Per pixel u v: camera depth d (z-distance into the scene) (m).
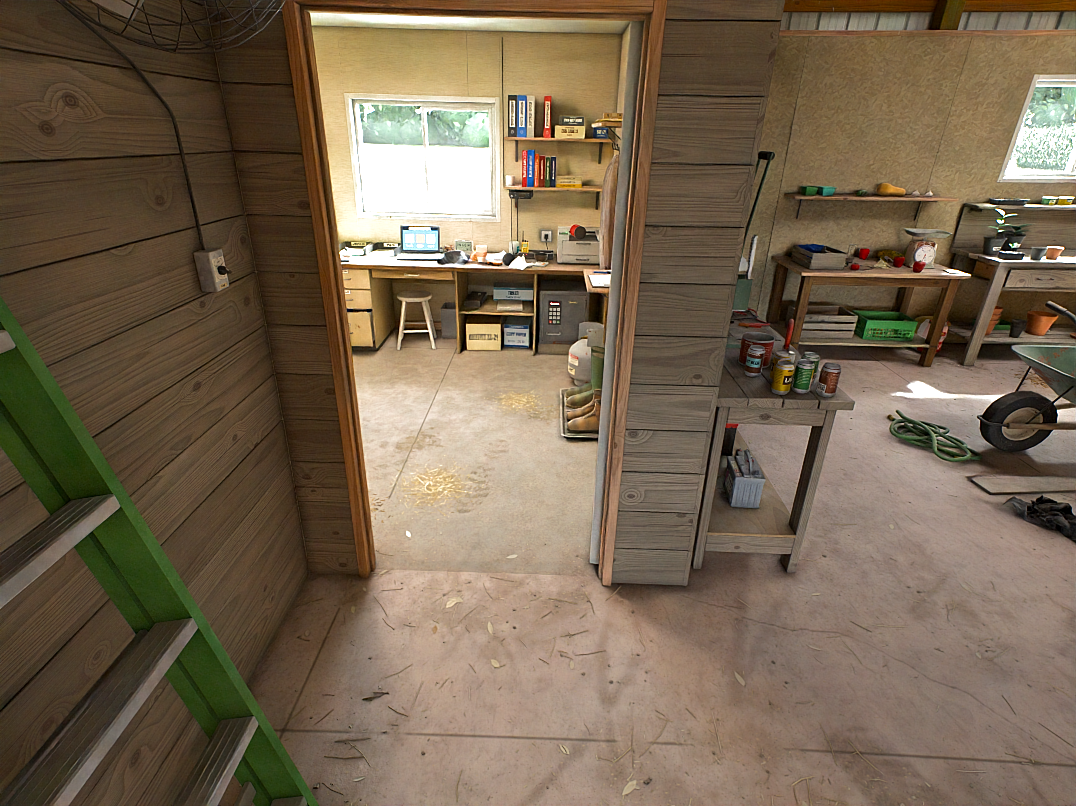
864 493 3.237
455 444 3.635
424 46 4.741
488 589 2.492
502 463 3.439
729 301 2.009
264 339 2.076
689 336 2.072
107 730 0.935
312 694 2.021
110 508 0.996
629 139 1.916
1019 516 3.079
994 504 3.173
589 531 2.869
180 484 1.628
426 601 2.422
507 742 1.877
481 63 4.779
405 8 1.711
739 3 1.661
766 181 5.095
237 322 1.895
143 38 1.446
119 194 1.375
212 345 1.759
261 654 2.137
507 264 4.847
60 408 0.938
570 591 2.492
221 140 1.785
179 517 1.628
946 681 2.135
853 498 3.190
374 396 4.261
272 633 2.217
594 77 4.800
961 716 2.010
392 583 2.514
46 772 0.884
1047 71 4.729
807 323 5.049
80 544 1.057
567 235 4.887
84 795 1.336
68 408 0.952
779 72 4.760
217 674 1.221
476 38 4.709
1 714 1.124
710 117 1.780
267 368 2.104
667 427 2.214
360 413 4.002
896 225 5.224
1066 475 3.468
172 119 1.539
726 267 1.962
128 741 1.467
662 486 2.324
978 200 5.127
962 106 4.836
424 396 4.280
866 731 1.947
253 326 1.997
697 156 1.825
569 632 2.289
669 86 1.748
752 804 1.726
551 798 1.725
